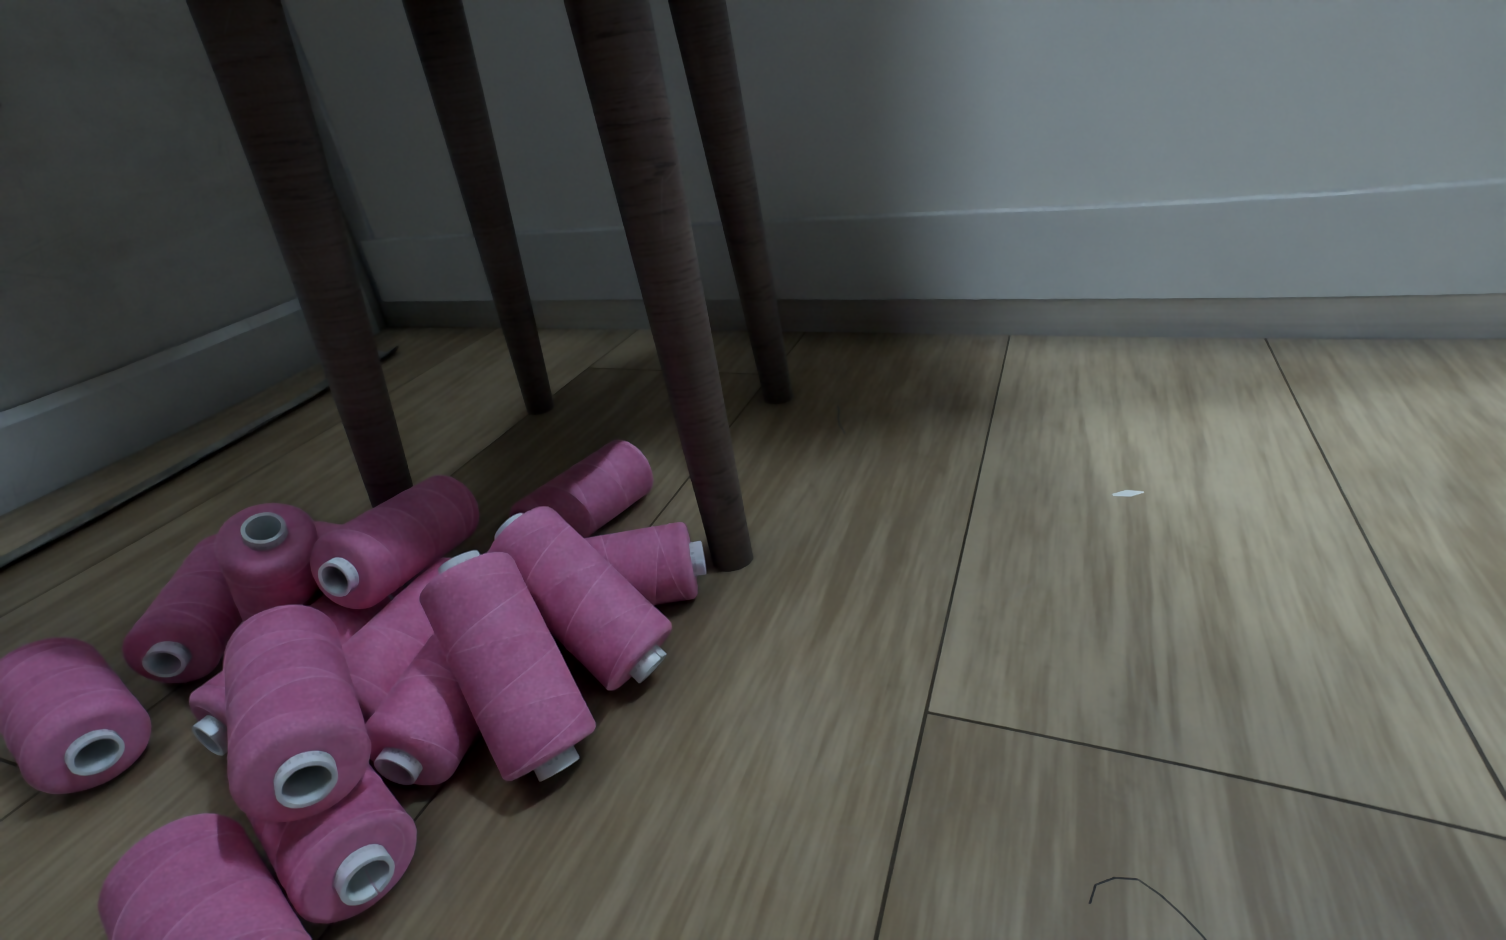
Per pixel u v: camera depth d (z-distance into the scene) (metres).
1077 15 0.533
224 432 0.707
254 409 0.750
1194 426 0.490
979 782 0.289
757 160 0.670
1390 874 0.244
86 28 0.650
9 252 0.613
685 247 0.346
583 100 0.702
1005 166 0.599
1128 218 0.576
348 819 0.265
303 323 0.832
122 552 0.534
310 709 0.258
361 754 0.266
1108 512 0.423
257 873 0.262
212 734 0.330
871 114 0.616
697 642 0.377
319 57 0.787
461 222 0.827
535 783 0.316
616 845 0.286
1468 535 0.371
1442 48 0.479
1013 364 0.607
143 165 0.691
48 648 0.377
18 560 0.544
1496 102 0.483
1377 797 0.265
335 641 0.313
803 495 0.481
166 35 0.702
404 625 0.359
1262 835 0.258
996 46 0.560
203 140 0.735
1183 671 0.321
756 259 0.535
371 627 0.356
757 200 0.520
